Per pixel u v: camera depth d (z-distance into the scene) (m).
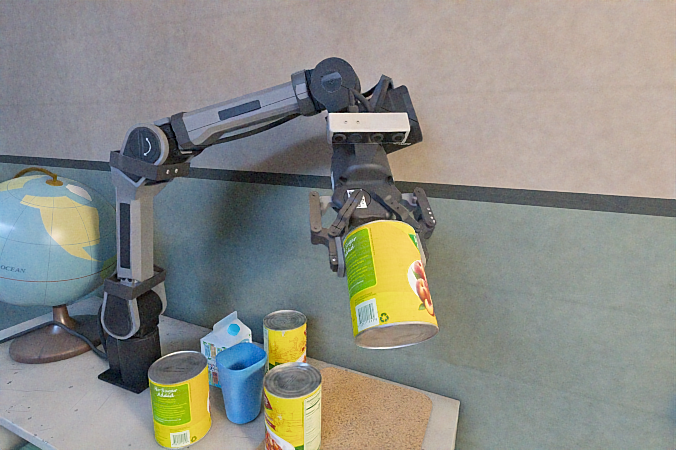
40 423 0.533
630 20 0.423
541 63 0.466
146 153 0.504
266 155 0.661
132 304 0.568
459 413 0.610
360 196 0.410
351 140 0.406
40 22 0.836
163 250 0.823
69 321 0.737
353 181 0.431
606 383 0.510
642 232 0.458
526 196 0.503
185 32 0.679
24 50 0.880
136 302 0.577
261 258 0.714
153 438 0.511
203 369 0.501
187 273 0.807
